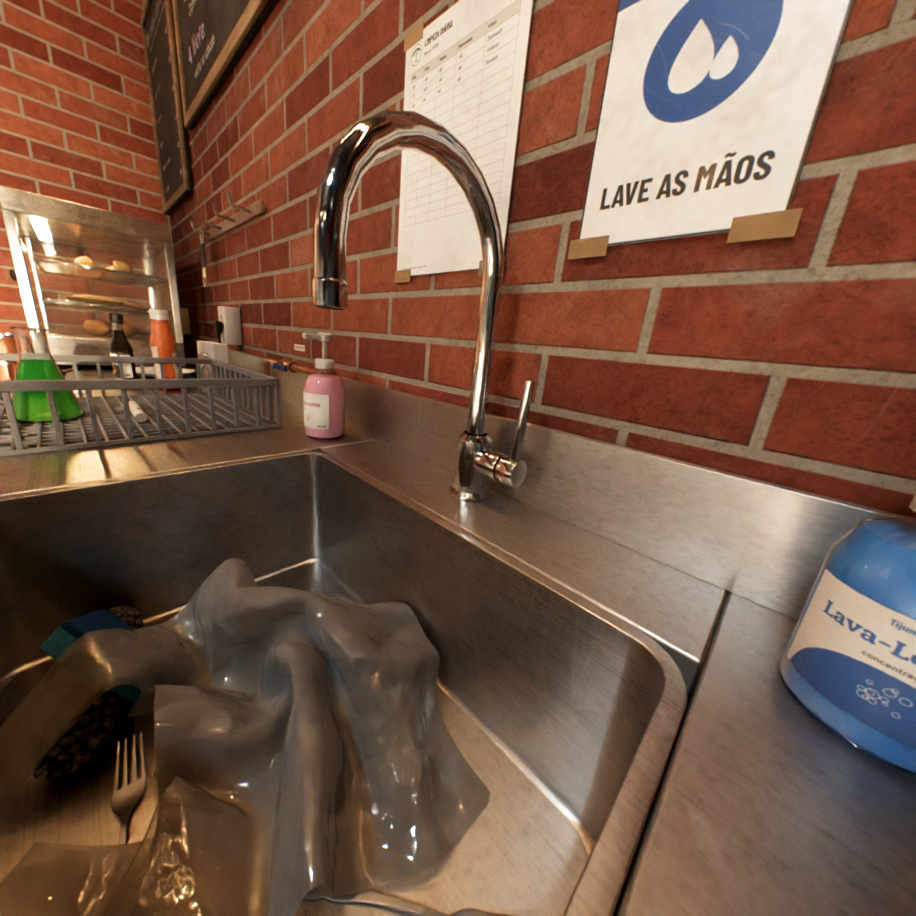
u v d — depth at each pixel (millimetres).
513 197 410
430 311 531
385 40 520
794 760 175
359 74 571
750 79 258
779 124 251
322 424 620
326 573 579
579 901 124
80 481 395
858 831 150
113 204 1534
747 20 255
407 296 563
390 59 518
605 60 326
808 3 234
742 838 144
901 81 217
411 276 550
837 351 250
